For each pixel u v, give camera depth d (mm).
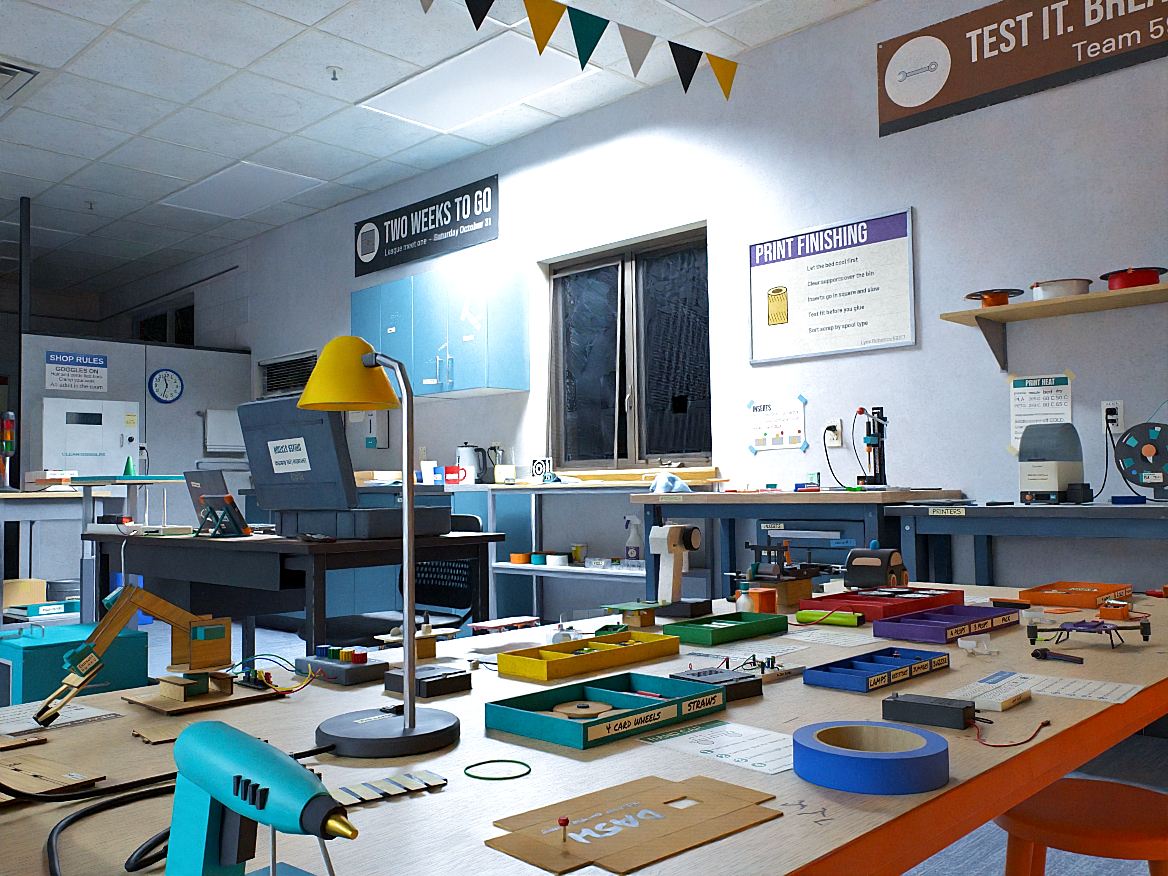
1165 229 3455
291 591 3824
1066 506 3027
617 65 4818
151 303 9218
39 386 6779
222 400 7704
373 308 6164
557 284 5716
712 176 4802
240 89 5038
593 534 5289
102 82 4927
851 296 4268
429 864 583
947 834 805
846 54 4320
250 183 6537
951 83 3984
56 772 767
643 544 5047
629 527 5115
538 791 720
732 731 884
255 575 2890
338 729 850
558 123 5547
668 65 4827
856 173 4273
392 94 5109
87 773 763
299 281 7419
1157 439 3065
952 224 3976
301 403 900
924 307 4048
